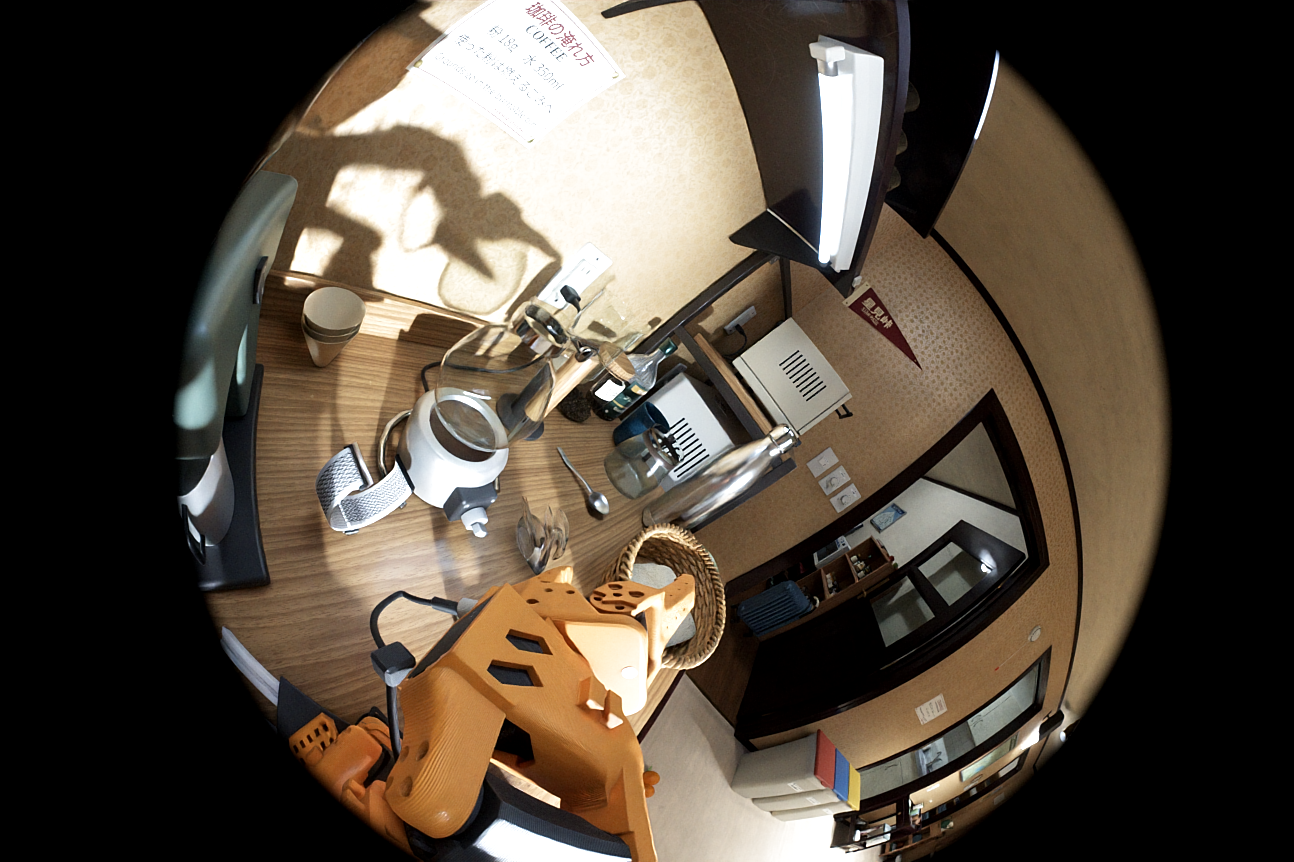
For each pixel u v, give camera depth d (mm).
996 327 835
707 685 1465
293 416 132
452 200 217
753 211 514
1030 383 761
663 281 589
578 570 361
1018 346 770
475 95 119
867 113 129
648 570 403
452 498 235
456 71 80
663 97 224
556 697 51
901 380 1046
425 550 213
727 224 519
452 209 227
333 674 67
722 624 389
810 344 729
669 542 486
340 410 189
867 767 885
